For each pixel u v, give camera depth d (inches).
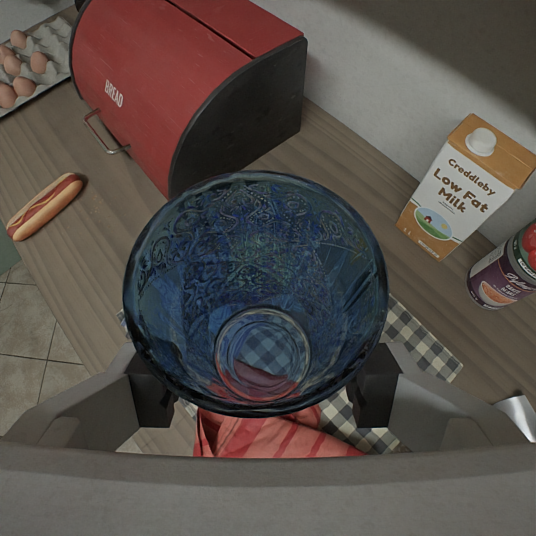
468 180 13.84
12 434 2.31
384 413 3.30
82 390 2.87
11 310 56.16
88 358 17.75
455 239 16.85
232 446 14.86
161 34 17.94
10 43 28.16
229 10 17.91
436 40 14.92
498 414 2.46
